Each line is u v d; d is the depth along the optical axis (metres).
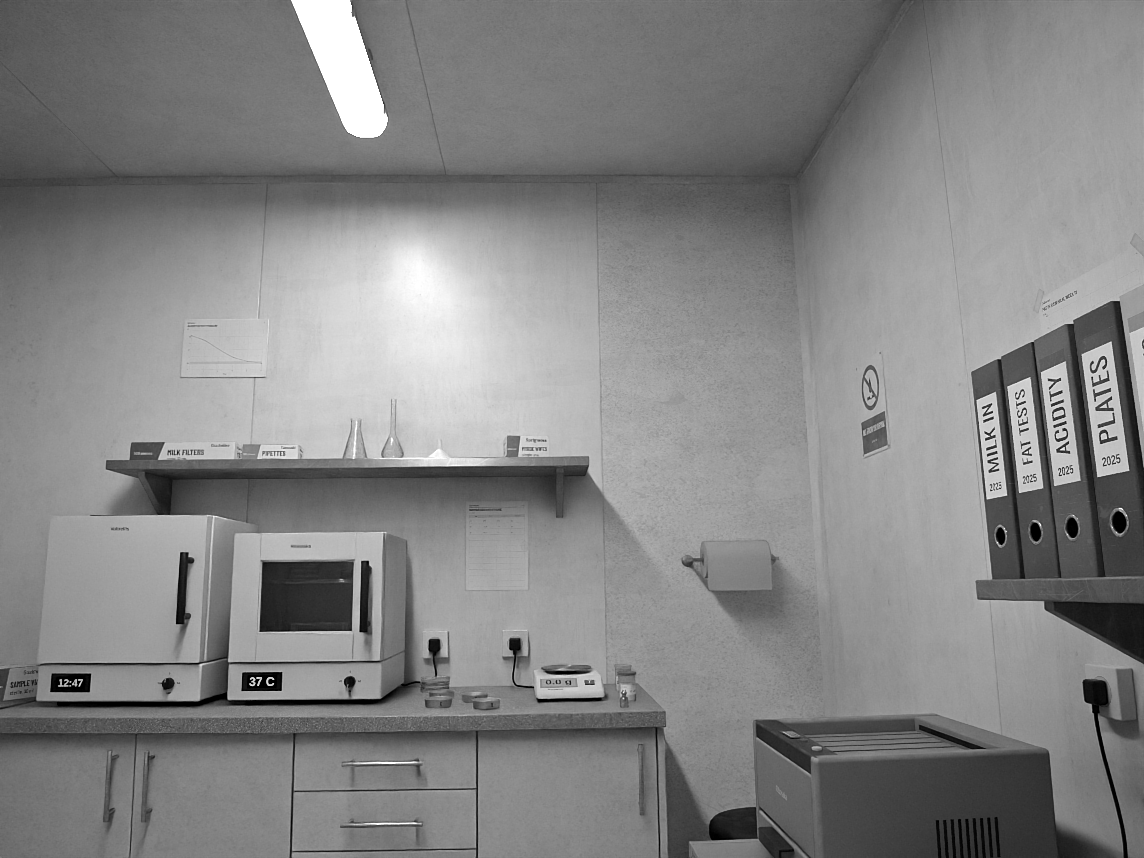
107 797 2.025
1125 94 1.349
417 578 2.812
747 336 3.014
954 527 1.957
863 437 2.508
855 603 2.587
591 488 2.891
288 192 3.055
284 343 2.948
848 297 2.630
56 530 2.310
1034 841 1.297
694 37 2.318
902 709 2.242
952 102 1.939
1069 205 1.508
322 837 2.067
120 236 3.001
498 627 2.791
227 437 2.878
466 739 2.124
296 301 2.978
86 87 2.481
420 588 2.806
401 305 2.989
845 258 2.652
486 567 2.823
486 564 2.825
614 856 2.084
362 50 2.262
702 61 2.428
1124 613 1.179
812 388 2.976
